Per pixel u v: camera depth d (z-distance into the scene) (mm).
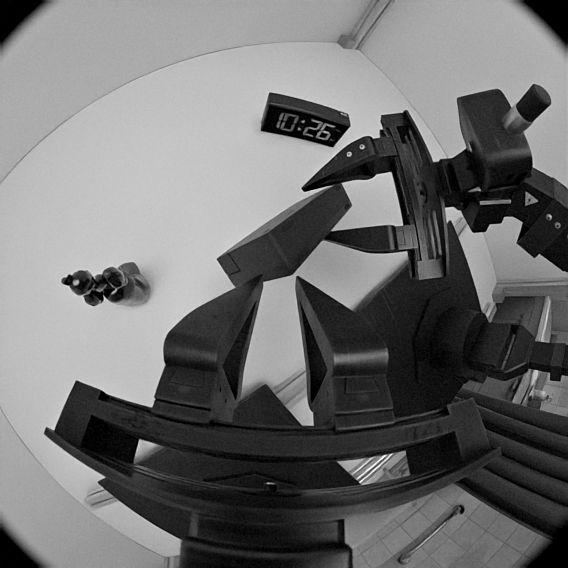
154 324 264
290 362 313
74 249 230
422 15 183
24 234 194
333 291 335
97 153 236
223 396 69
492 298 496
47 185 207
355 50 397
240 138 302
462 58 213
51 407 198
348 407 55
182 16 162
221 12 188
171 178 273
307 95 339
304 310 107
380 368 62
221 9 180
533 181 88
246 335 105
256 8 204
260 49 316
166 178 271
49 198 210
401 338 327
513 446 302
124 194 253
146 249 263
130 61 198
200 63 281
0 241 171
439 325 330
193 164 282
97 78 182
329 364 65
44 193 206
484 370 239
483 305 474
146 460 214
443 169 114
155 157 266
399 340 326
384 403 55
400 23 243
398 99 419
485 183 72
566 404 433
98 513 186
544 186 81
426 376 335
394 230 146
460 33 160
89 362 231
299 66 339
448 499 628
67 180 221
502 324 249
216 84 291
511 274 450
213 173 290
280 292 312
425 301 346
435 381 344
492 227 450
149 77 253
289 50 336
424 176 139
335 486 291
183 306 276
